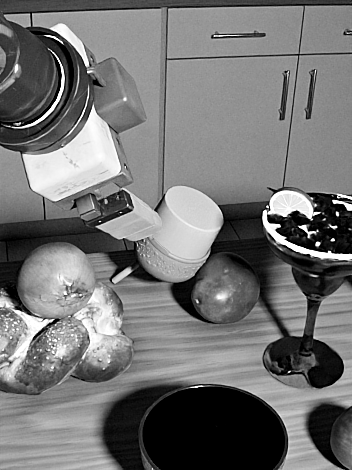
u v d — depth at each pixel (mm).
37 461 649
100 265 912
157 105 2370
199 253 790
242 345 790
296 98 2462
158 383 737
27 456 653
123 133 2399
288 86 2431
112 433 679
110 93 427
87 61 454
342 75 2450
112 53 2243
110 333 749
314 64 2406
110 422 691
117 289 870
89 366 714
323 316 837
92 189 449
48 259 675
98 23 2182
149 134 2421
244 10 2255
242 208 2703
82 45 457
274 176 2614
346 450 618
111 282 882
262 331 811
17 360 702
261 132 2505
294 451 666
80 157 417
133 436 677
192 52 2295
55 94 429
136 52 2257
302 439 679
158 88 2338
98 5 2150
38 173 424
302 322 826
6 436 672
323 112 2513
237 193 2621
